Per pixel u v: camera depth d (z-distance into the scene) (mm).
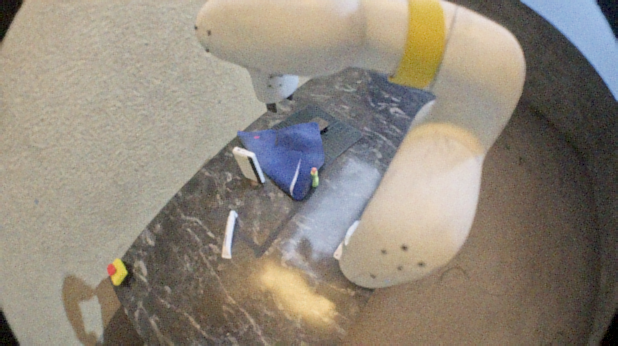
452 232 99
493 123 108
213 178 700
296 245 562
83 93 278
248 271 521
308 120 839
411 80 124
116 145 444
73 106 264
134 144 503
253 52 131
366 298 470
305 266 528
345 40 107
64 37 139
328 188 663
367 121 838
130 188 547
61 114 236
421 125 154
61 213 302
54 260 268
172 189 728
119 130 434
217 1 114
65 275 313
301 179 678
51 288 230
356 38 111
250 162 583
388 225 120
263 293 487
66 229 326
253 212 623
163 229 587
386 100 927
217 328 424
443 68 102
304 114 865
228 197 655
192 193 666
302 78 1103
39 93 141
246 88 812
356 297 474
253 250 555
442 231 99
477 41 78
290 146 745
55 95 196
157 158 607
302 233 582
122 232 563
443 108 135
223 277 509
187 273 509
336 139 776
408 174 123
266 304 470
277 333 425
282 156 727
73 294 340
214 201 647
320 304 468
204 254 545
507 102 89
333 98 935
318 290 490
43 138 199
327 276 510
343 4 94
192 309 448
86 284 413
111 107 379
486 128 114
